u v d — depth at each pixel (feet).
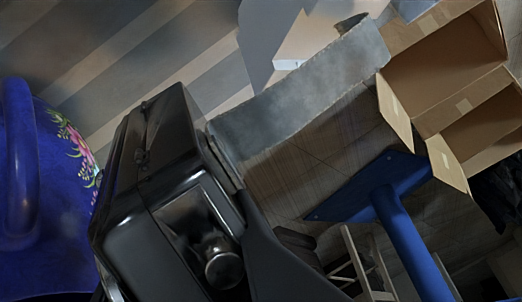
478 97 6.485
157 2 0.953
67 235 0.800
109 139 1.187
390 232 9.615
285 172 8.327
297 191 8.989
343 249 12.119
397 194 10.672
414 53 6.604
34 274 0.728
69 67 0.989
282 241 9.748
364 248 12.636
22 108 0.719
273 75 0.842
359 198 10.094
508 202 9.404
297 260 0.375
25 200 0.678
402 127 5.771
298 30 0.800
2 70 0.938
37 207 0.694
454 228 14.212
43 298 0.981
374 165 9.238
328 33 0.829
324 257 12.064
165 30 1.009
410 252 9.283
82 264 0.787
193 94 1.179
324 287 0.338
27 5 0.860
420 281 9.037
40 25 0.897
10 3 0.846
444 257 16.181
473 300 24.133
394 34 5.134
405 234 9.452
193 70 1.121
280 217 9.528
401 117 5.837
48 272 0.739
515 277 17.349
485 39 6.296
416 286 9.101
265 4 0.858
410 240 9.385
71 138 0.921
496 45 6.059
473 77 6.172
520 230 16.725
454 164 7.508
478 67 6.197
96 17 0.928
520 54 8.300
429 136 6.676
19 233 0.708
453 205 12.706
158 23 0.990
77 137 0.944
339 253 12.225
